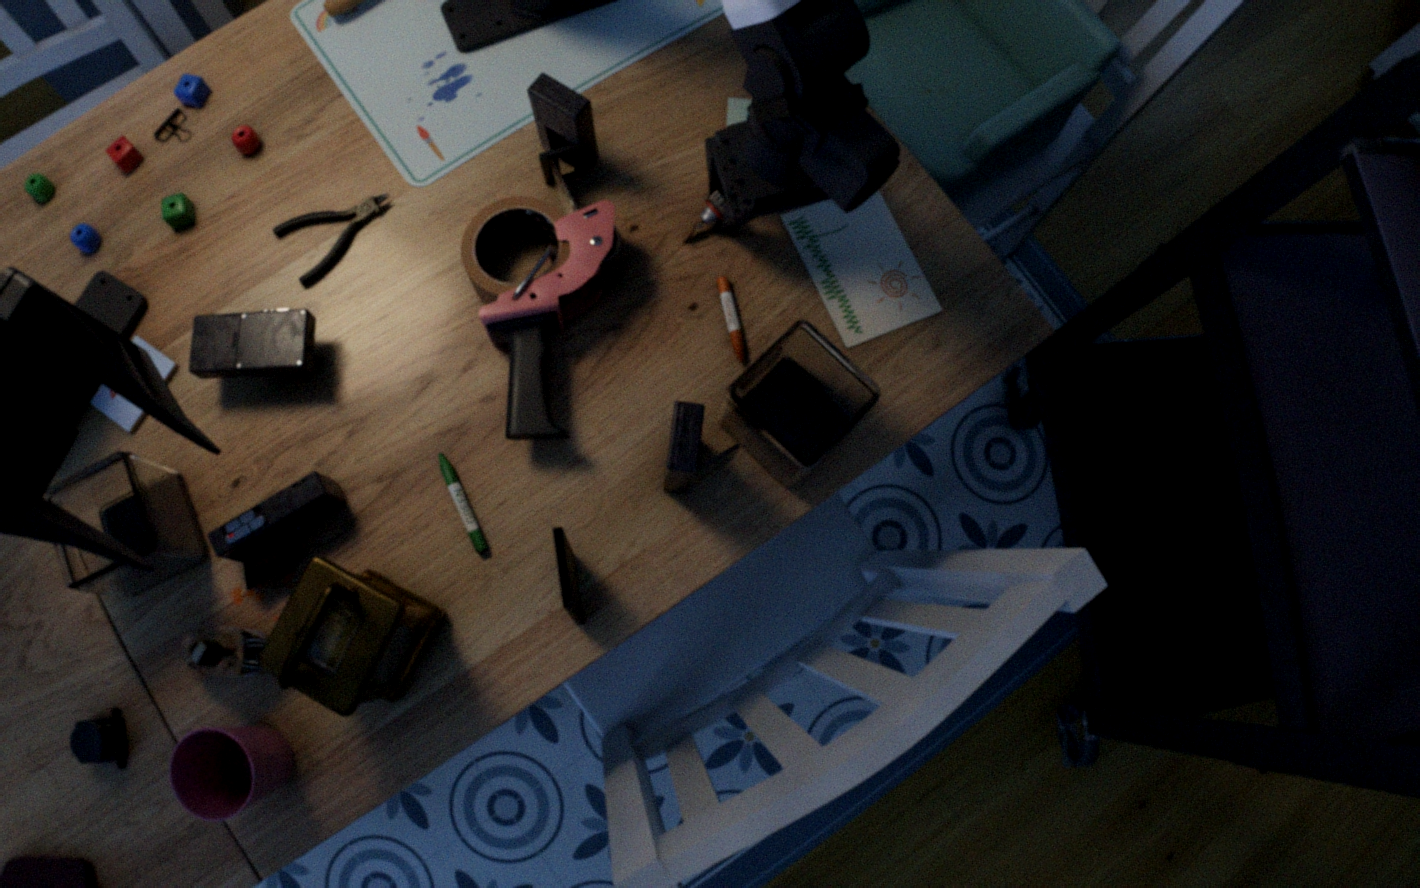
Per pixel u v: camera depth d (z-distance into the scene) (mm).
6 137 1582
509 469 760
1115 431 1408
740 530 764
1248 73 1861
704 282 814
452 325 786
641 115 850
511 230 794
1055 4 1044
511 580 739
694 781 729
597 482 764
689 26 877
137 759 673
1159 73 1065
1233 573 1369
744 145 719
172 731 683
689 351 797
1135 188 1748
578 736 1417
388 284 790
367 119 825
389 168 817
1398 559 895
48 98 1610
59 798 657
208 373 709
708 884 1376
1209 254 950
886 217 843
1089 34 1030
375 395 765
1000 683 1490
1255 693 1319
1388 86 653
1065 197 1726
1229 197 899
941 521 1548
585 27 868
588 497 760
